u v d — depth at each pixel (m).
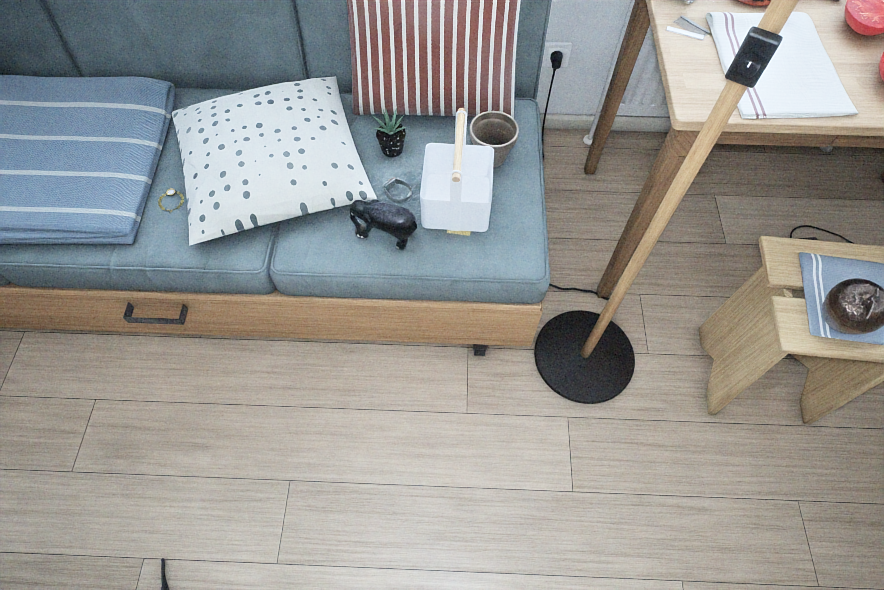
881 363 1.271
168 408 1.553
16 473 1.471
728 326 1.479
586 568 1.369
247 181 1.243
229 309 1.431
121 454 1.495
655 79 1.737
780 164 1.965
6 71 1.570
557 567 1.370
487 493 1.450
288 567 1.369
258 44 1.483
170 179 1.384
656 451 1.501
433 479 1.466
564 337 1.634
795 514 1.427
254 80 1.564
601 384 1.569
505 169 1.402
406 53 1.321
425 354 1.630
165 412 1.548
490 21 1.289
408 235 1.240
